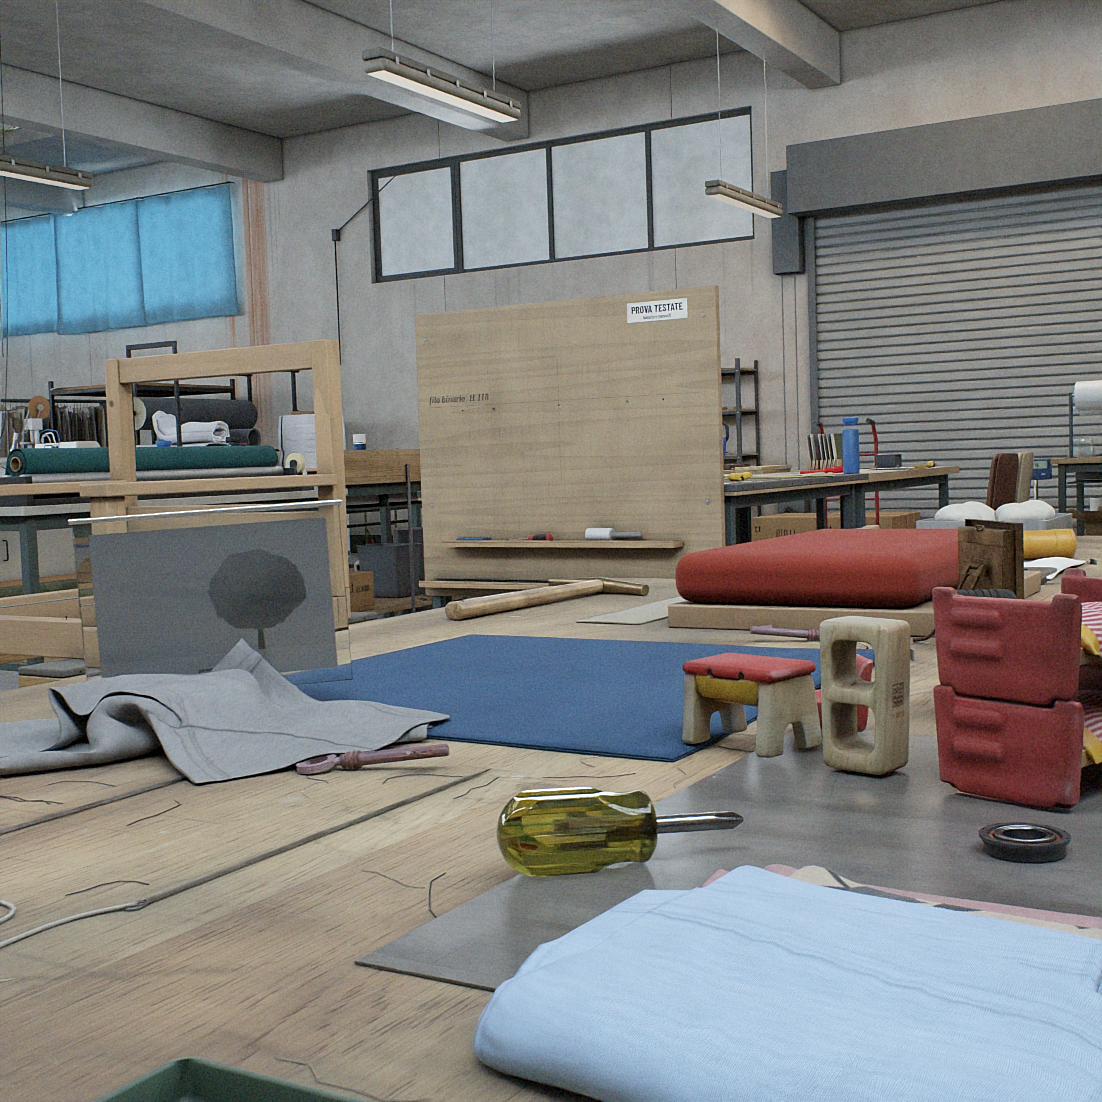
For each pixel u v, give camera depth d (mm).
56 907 518
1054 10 11157
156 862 574
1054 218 11215
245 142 14783
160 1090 342
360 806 656
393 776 717
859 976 350
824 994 343
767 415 12641
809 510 12482
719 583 1268
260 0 10358
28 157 15773
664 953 372
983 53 11459
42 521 5268
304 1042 389
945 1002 335
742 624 1257
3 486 3055
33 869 570
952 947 365
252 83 13049
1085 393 9116
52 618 2630
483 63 12646
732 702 749
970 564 1109
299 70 11106
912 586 1184
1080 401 9146
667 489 4976
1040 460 9919
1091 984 346
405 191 14606
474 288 14145
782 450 12592
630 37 12009
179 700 790
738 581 1258
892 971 351
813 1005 339
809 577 1223
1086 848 545
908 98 11795
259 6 10349
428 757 728
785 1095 310
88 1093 362
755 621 1250
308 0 10780
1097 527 9351
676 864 542
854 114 12039
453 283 14271
